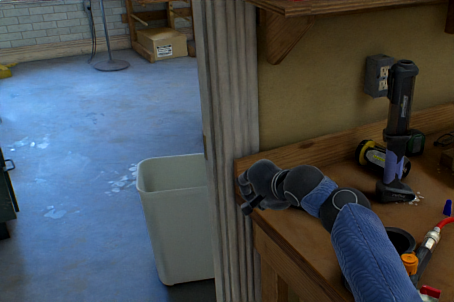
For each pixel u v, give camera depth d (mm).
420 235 1160
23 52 4724
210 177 1337
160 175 2262
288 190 911
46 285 2229
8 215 2445
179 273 2226
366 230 816
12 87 4204
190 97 4156
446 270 1058
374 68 1390
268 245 1292
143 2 4645
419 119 1568
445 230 1180
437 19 1500
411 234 1162
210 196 1409
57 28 4822
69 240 2504
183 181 2304
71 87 4251
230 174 1290
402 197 1270
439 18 1503
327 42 1310
